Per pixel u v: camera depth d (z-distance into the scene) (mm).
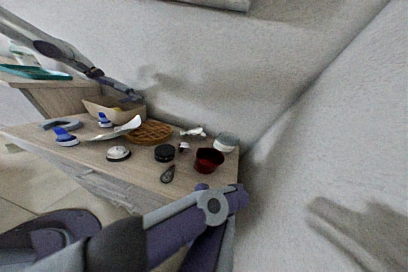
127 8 338
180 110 523
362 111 168
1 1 434
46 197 740
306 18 257
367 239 109
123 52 426
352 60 232
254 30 293
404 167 110
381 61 178
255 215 276
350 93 200
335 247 126
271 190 267
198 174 333
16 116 516
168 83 454
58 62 547
